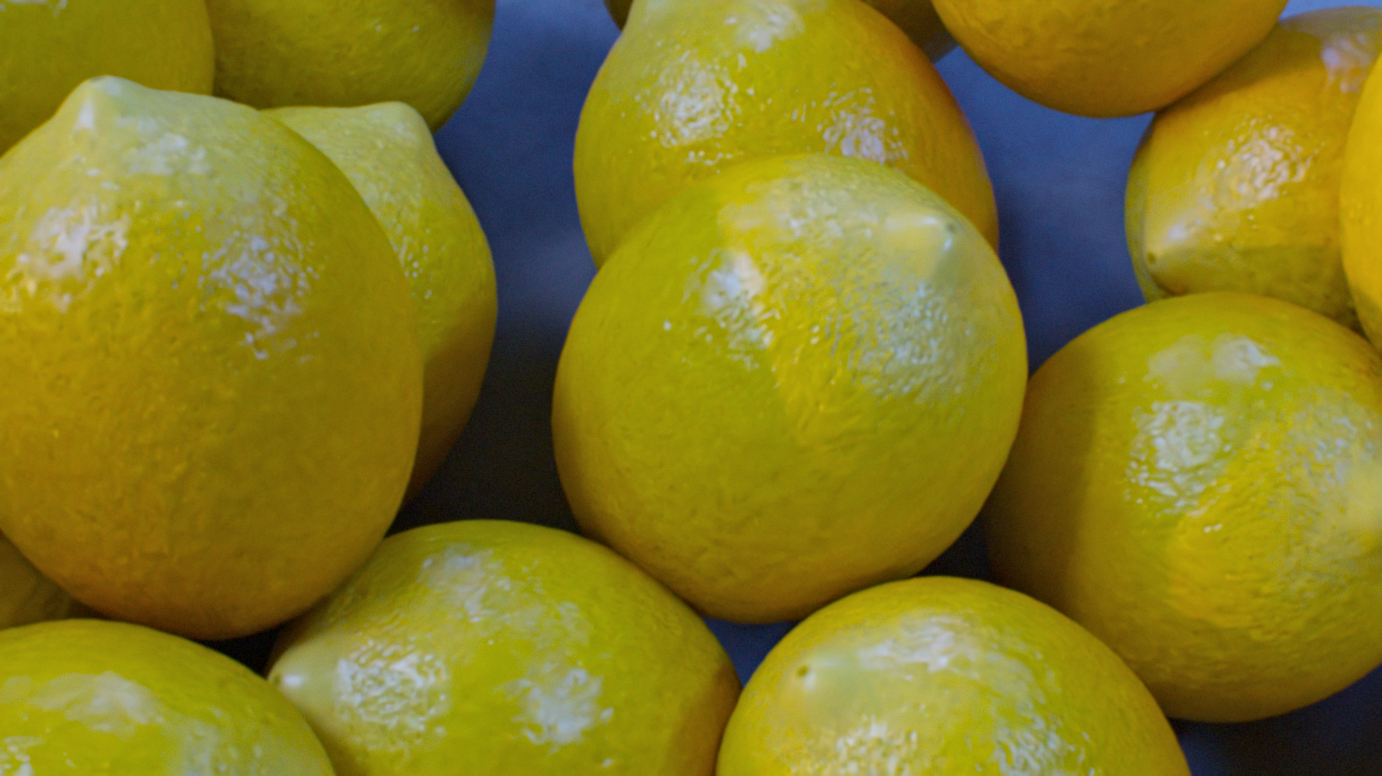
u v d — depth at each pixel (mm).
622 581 441
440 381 478
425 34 517
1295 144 485
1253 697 459
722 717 444
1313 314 468
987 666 420
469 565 433
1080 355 470
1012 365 444
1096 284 544
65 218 405
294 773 402
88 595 426
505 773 421
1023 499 467
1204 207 490
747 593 448
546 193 554
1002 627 425
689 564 446
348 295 414
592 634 430
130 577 417
